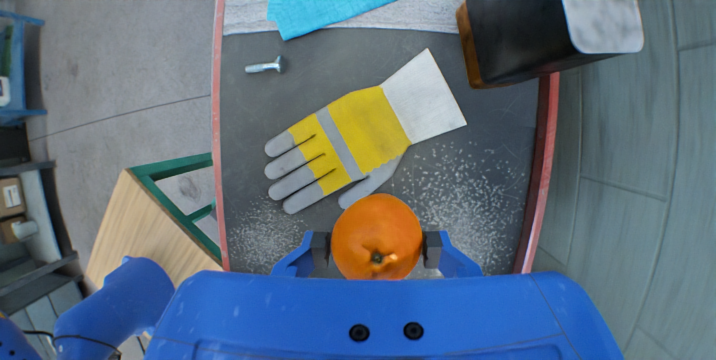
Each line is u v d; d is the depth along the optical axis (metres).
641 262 0.315
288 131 0.336
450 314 0.099
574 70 0.463
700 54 0.189
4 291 0.947
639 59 0.294
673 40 0.225
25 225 1.346
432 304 0.104
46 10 1.187
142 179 0.494
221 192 0.374
